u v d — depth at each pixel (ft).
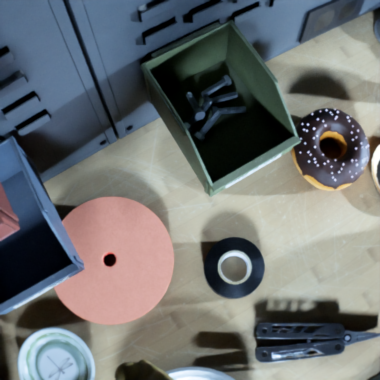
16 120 1.437
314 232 1.849
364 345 1.705
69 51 1.296
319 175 1.795
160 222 1.803
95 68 1.441
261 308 1.765
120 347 1.730
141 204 1.825
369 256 1.813
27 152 1.645
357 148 1.809
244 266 1.816
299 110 2.009
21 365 1.641
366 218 1.860
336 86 2.043
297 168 1.873
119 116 1.801
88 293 1.726
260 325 1.695
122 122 1.860
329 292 1.775
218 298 1.781
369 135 1.969
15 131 1.486
